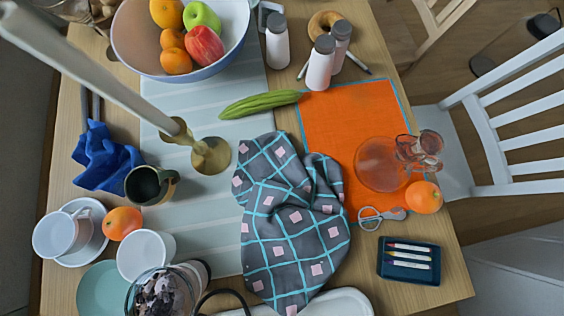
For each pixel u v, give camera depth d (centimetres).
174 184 33.7
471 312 88.5
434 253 33.5
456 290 32.8
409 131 39.5
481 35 139.1
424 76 129.8
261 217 30.4
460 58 133.8
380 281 33.2
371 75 43.0
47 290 32.4
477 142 118.8
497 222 107.2
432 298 32.5
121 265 28.4
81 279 31.3
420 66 131.7
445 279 33.3
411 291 32.8
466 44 136.9
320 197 34.1
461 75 130.4
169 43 37.3
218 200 36.4
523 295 65.5
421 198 31.5
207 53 36.1
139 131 39.6
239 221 35.5
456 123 121.7
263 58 43.8
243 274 32.3
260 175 36.5
